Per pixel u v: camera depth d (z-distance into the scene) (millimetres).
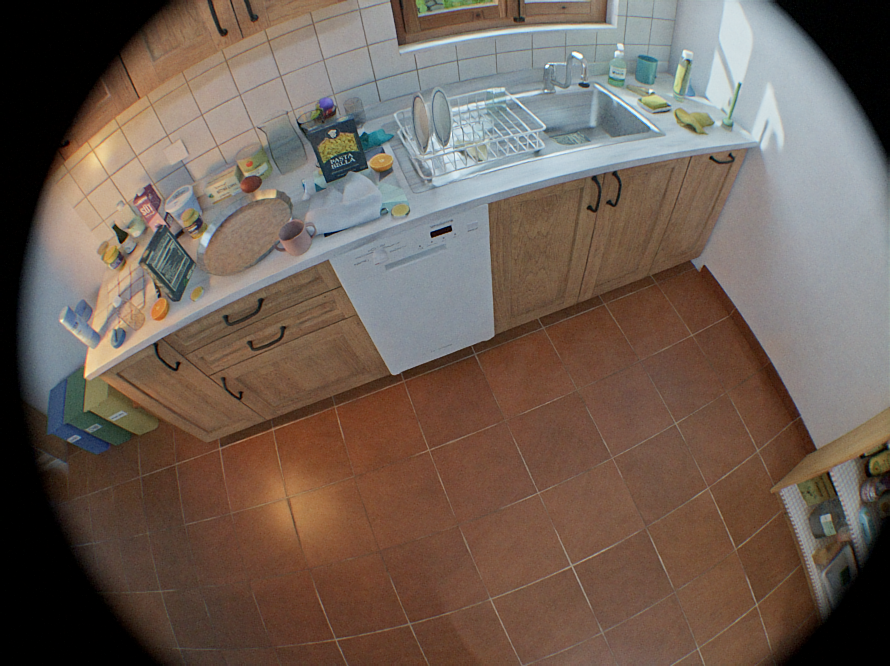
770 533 1278
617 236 1479
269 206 1108
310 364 1423
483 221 1127
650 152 1118
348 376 1599
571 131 1463
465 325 1557
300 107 1154
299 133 1220
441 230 1096
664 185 1317
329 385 1603
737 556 1262
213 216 1135
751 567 1221
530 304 1659
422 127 1097
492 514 1488
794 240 1233
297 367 1406
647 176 1245
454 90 1311
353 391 1782
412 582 1367
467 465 1592
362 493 1556
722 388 1645
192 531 1460
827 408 1258
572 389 1715
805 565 1130
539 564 1374
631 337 1812
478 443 1633
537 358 1798
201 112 975
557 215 1261
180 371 1140
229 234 1070
